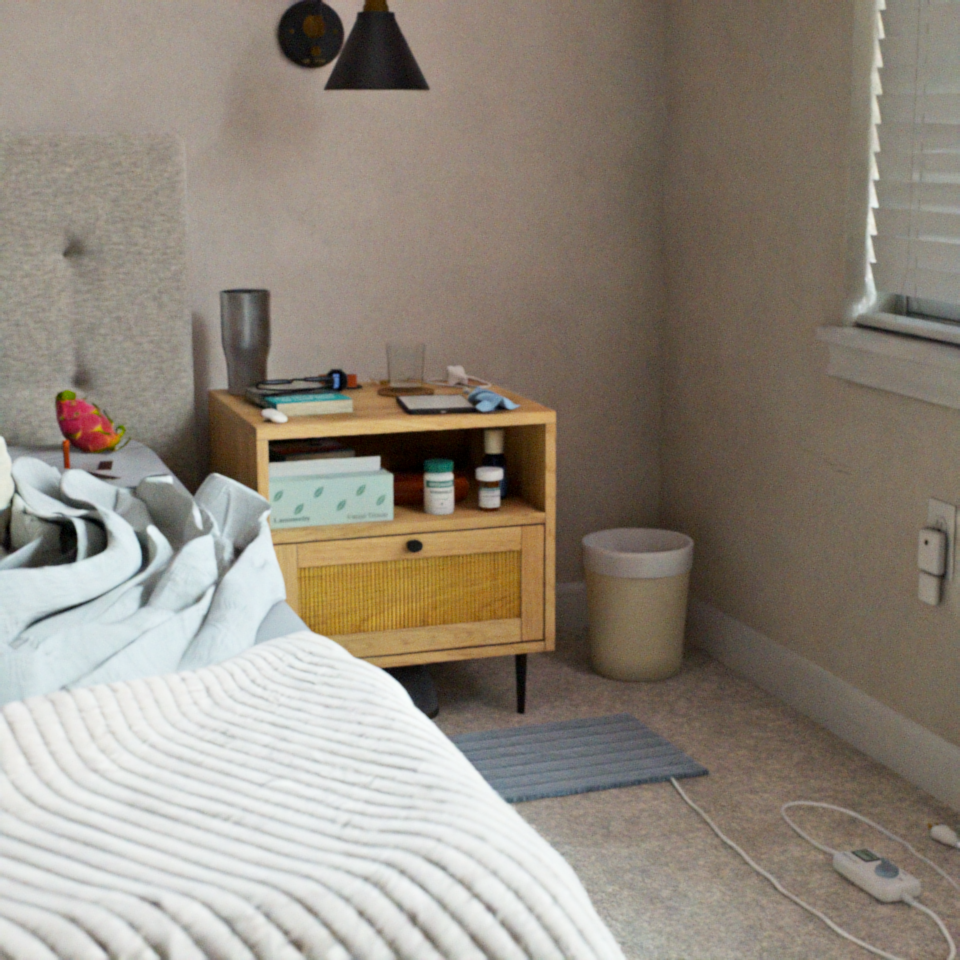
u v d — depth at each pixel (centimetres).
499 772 281.1
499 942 124.9
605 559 323.4
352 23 328.7
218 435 315.0
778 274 311.7
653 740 295.1
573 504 360.4
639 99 349.0
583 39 343.2
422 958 122.8
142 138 308.7
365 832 134.3
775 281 312.9
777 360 314.1
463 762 151.7
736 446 331.4
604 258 352.8
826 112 292.7
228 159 326.1
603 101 346.7
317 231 333.7
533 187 345.4
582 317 353.6
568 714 310.5
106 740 150.6
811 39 295.8
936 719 273.4
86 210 307.6
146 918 120.4
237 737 155.7
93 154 305.9
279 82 326.5
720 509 339.5
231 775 146.7
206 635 183.3
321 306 336.6
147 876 127.2
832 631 301.9
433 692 309.8
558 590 361.7
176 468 320.3
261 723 159.3
